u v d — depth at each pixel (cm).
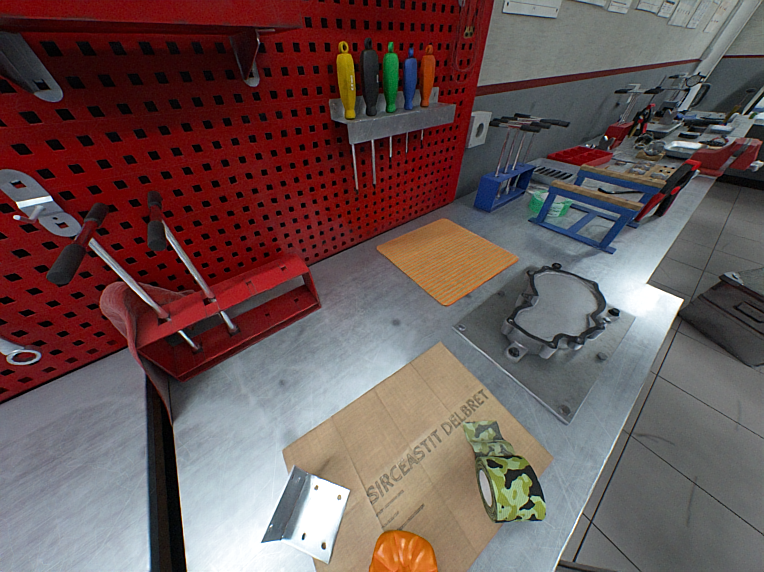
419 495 28.2
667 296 50.5
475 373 39.2
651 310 47.9
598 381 37.8
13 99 24.9
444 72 55.1
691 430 108.0
